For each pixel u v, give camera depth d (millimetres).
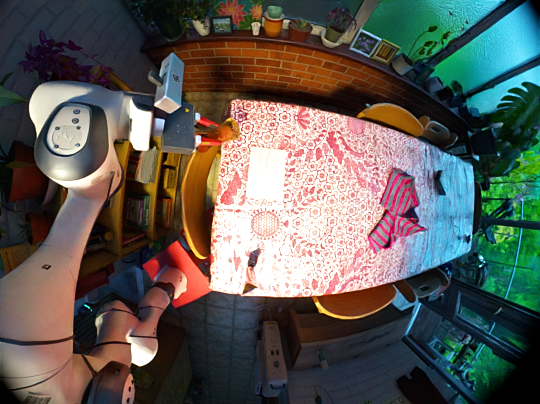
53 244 79
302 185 403
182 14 438
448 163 414
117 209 542
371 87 841
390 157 414
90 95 102
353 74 779
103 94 117
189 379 751
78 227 116
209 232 461
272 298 1048
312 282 372
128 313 236
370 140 419
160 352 649
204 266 1068
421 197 397
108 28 366
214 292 1052
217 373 904
